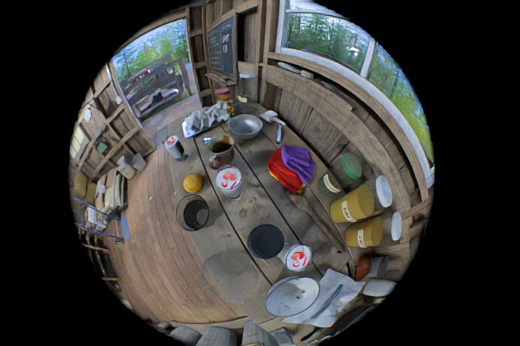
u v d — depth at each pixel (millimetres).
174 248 929
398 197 137
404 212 101
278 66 397
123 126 859
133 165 1239
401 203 121
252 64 482
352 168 243
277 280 246
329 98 280
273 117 540
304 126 566
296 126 621
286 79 386
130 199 1126
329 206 365
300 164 424
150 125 2014
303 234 317
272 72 419
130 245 771
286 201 377
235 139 504
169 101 2632
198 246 293
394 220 105
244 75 407
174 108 2309
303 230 326
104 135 554
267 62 394
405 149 89
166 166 1439
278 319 145
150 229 982
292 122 632
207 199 372
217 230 325
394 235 85
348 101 244
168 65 1434
